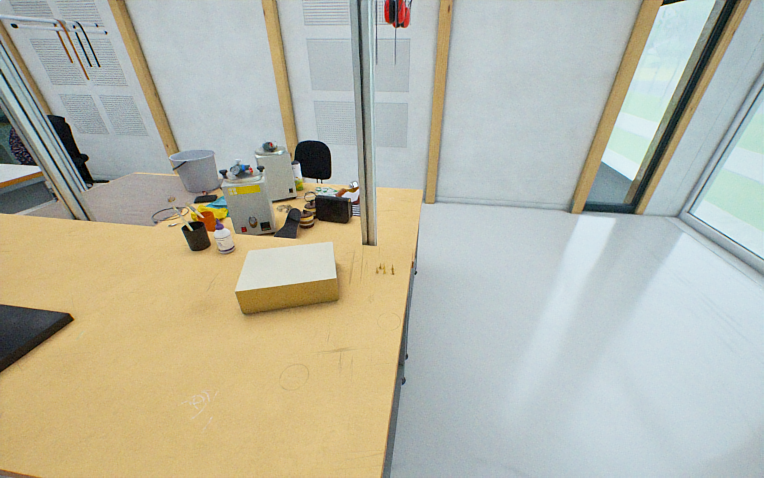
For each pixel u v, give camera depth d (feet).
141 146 13.188
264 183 4.812
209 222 5.221
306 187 7.205
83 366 2.525
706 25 9.084
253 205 4.921
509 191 11.780
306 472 1.890
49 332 2.774
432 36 9.526
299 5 9.623
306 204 5.807
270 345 2.719
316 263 3.258
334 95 10.888
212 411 2.211
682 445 4.644
